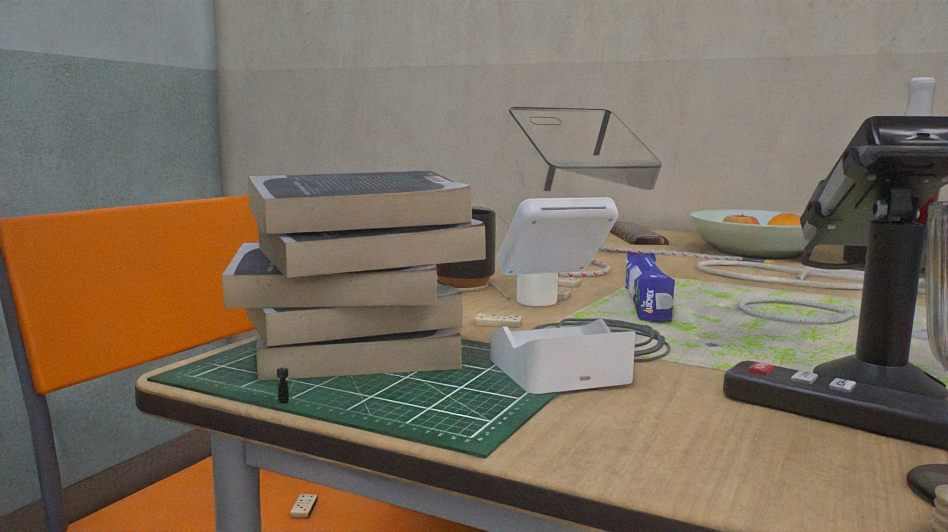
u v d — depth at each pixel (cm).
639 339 72.8
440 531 93.1
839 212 62.7
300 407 53.5
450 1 168.0
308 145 192.2
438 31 170.5
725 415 54.0
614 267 110.8
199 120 198.1
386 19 176.0
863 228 65.0
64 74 163.5
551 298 85.9
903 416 49.9
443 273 93.2
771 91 141.7
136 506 97.2
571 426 51.6
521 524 50.7
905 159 55.0
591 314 82.2
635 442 49.1
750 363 59.4
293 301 58.1
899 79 132.3
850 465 46.3
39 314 87.5
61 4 161.4
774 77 141.1
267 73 194.3
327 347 59.5
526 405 54.6
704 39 145.5
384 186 61.1
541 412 54.0
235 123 201.9
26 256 87.0
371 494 56.1
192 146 196.8
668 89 150.0
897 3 130.6
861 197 60.3
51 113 161.7
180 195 194.9
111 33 172.7
